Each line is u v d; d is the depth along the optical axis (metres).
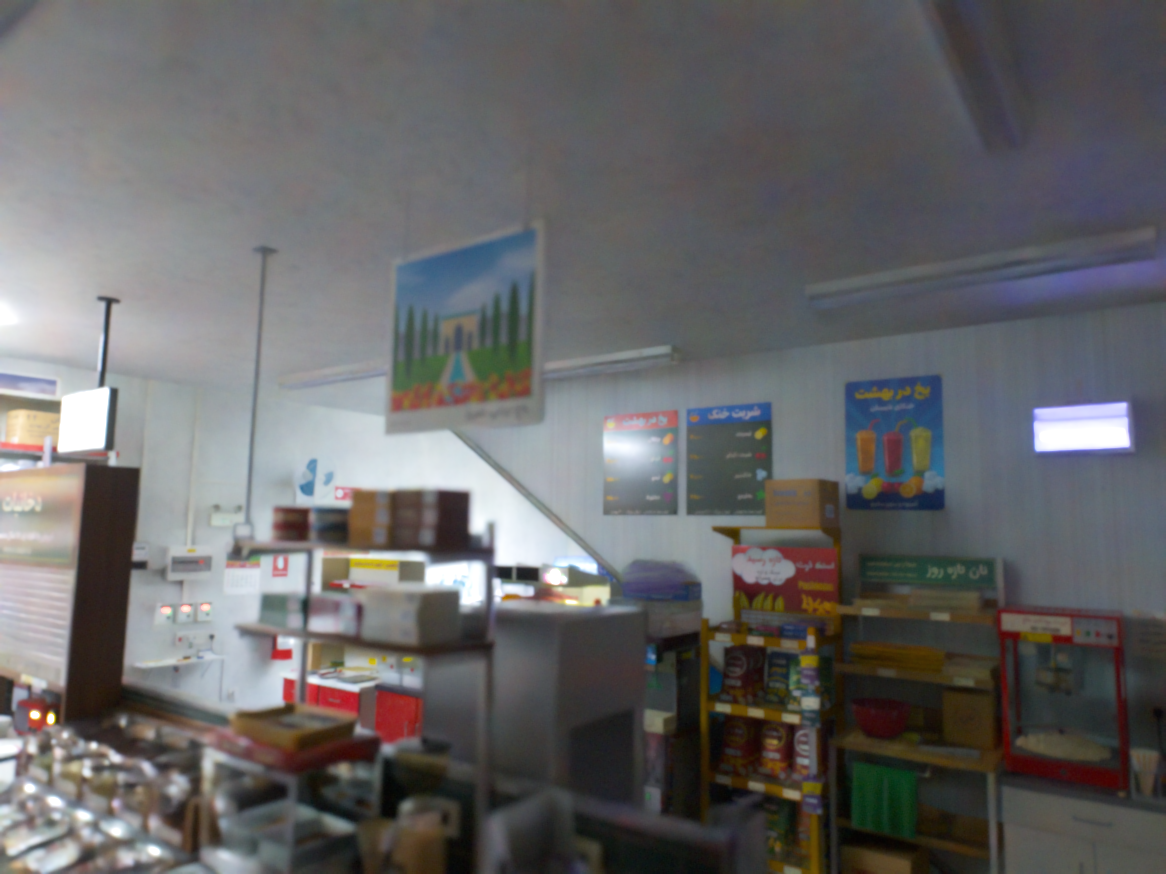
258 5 1.628
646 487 5.027
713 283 3.393
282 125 2.113
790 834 3.971
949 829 3.583
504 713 2.146
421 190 2.506
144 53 1.800
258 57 1.808
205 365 5.311
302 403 6.884
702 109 2.000
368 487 7.435
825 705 4.009
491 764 2.155
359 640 2.017
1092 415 3.659
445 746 1.987
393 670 5.151
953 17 1.561
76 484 3.145
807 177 2.371
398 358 2.441
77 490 3.134
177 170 2.392
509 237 2.216
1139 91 1.888
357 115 2.056
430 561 1.898
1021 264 2.965
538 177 2.400
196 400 6.136
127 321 4.188
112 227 2.861
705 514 4.765
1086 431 3.666
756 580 4.317
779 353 4.599
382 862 2.221
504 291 2.206
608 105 1.988
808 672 3.695
